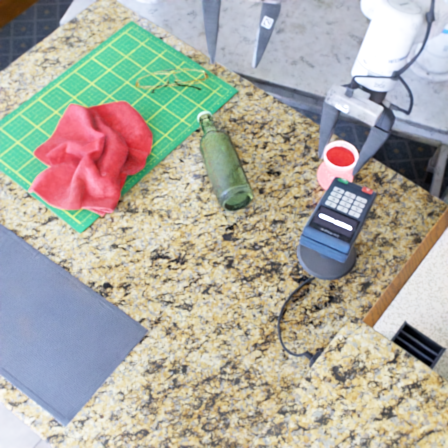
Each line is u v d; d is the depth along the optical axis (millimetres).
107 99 1445
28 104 1430
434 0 1079
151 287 1241
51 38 1527
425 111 1594
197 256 1276
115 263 1262
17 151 1371
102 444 1104
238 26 1703
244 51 1663
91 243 1280
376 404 814
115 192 1310
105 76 1475
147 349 1184
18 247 1266
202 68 1497
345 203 1183
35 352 1170
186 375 1164
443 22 1150
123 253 1273
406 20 1082
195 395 1148
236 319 1217
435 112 1594
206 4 1207
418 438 796
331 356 840
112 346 1180
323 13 1737
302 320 1221
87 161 1293
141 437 1111
